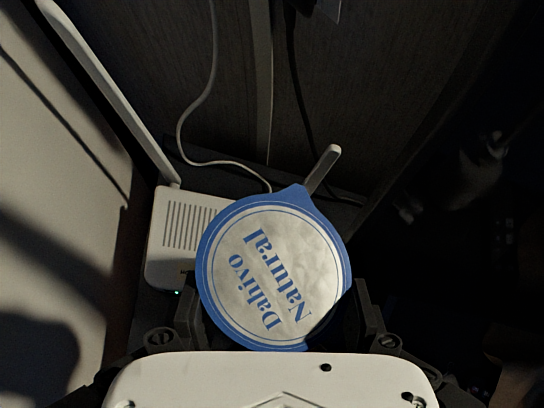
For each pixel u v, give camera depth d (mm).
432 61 325
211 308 152
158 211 413
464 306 463
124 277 530
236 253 150
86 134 394
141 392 97
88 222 400
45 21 421
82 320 423
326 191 496
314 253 160
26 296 323
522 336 600
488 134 166
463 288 395
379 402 106
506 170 188
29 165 326
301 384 106
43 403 371
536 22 129
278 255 156
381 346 145
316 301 165
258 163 471
